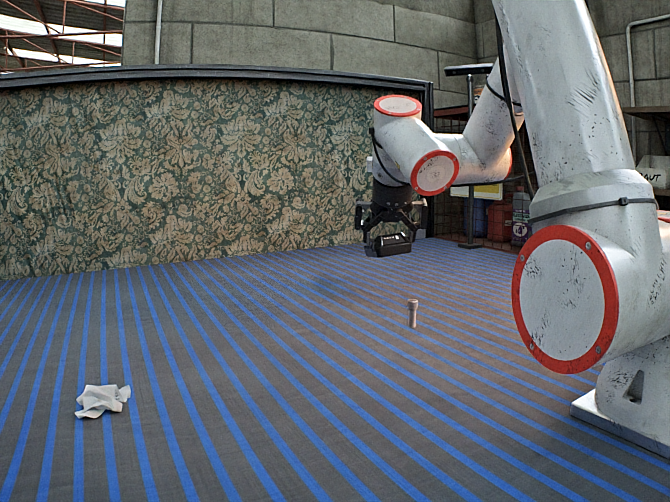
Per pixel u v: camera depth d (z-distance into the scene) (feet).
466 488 1.147
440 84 7.249
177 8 5.130
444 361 2.046
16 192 3.512
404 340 2.326
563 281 1.046
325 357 2.134
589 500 1.000
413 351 2.179
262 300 3.082
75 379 1.779
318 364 2.056
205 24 5.360
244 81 4.421
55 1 17.722
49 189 3.674
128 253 4.137
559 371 1.061
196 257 4.469
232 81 4.363
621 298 0.892
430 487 1.168
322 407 1.664
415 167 2.111
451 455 1.319
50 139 3.604
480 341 2.264
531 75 1.134
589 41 1.054
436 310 2.801
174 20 5.152
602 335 0.924
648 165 4.853
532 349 1.163
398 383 1.848
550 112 1.094
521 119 2.053
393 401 1.697
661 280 0.958
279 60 5.917
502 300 2.954
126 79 3.822
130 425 1.464
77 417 1.466
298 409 1.649
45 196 3.664
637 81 4.961
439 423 1.518
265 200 4.727
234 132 4.461
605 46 5.279
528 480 1.141
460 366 1.982
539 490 1.087
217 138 4.390
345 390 1.799
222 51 5.527
